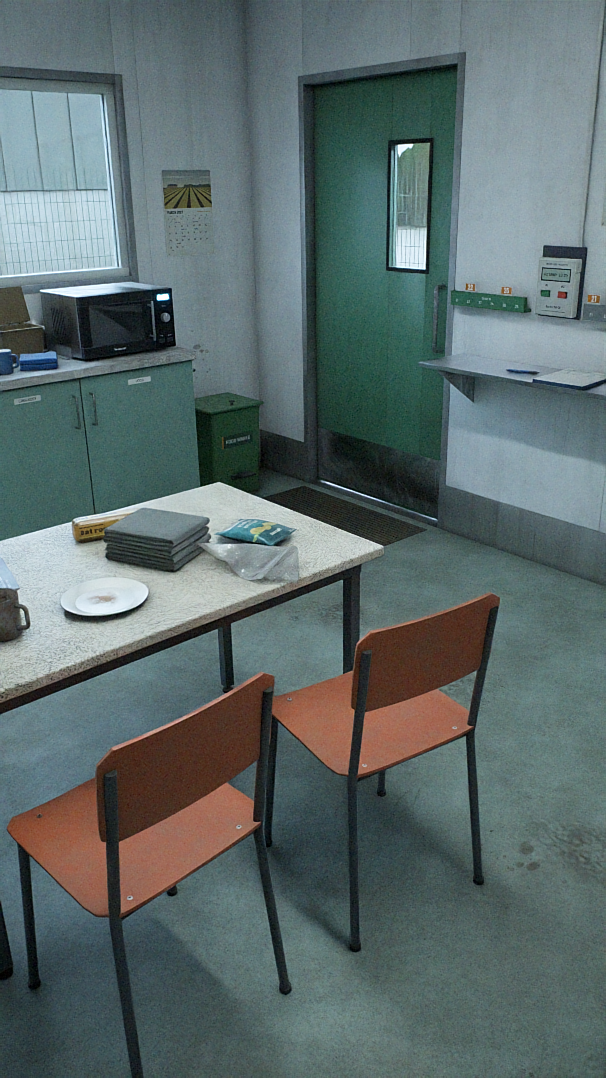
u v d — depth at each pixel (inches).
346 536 94.09
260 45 176.98
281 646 131.24
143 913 83.44
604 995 74.30
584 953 78.38
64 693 119.90
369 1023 72.16
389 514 182.62
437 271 161.28
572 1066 68.37
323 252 182.49
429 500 178.18
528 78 135.00
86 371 151.13
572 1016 72.47
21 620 74.47
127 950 79.41
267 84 178.42
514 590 147.99
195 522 88.81
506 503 160.31
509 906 83.60
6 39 149.61
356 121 166.41
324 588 149.78
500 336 151.61
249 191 190.46
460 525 170.19
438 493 175.78
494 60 138.55
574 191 134.21
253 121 184.49
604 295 135.02
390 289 171.16
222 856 90.39
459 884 86.32
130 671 125.10
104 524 93.37
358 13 156.28
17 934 81.28
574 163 133.01
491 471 161.00
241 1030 71.72
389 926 81.57
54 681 69.18
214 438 185.42
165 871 64.18
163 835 67.80
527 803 97.40
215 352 196.41
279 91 176.36
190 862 64.98
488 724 111.66
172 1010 73.56
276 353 199.08
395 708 83.69
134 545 86.89
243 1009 73.56
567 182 134.69
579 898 84.40
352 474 193.93
